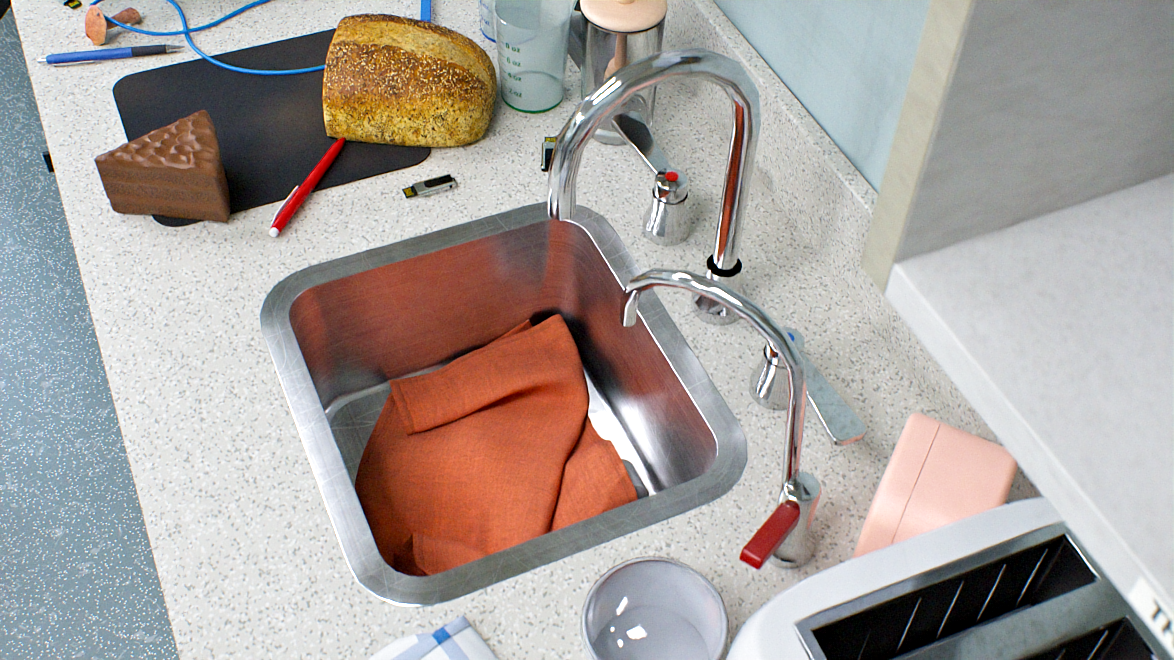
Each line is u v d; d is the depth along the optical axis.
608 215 1.178
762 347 1.080
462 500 1.118
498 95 1.286
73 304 2.275
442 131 1.204
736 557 0.943
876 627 0.729
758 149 1.202
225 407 1.012
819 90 1.113
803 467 0.999
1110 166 0.501
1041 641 0.696
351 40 1.206
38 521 1.978
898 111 1.011
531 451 1.142
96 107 1.246
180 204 1.130
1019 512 0.752
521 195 1.190
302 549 0.930
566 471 1.120
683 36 1.282
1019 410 0.438
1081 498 0.418
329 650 0.879
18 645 1.841
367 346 1.179
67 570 1.924
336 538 0.938
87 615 1.877
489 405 1.205
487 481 1.113
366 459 1.157
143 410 1.007
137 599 1.898
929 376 1.039
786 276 1.136
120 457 2.064
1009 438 0.445
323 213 1.163
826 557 0.946
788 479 0.891
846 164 1.089
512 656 0.882
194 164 1.095
